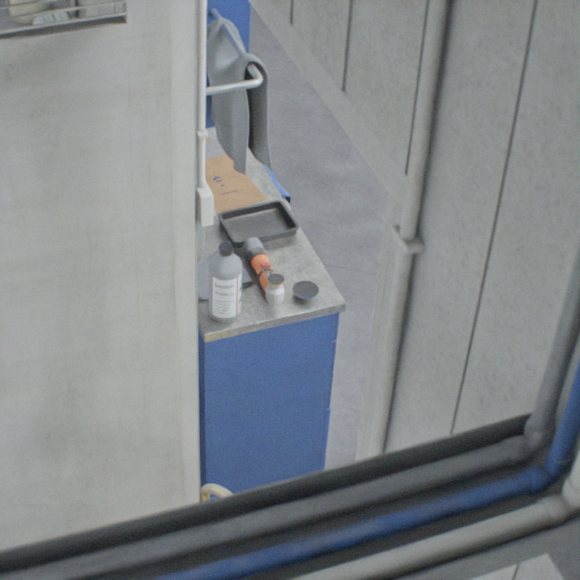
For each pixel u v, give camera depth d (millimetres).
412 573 1010
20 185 2364
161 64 2291
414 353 1432
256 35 6107
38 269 2523
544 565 1203
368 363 1593
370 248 4810
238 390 3302
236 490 3603
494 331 1213
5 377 2697
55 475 2979
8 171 2331
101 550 1011
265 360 3262
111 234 2530
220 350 3169
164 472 3115
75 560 970
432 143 1261
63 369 2743
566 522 1043
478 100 1140
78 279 2580
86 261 2555
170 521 1020
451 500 1044
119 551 981
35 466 2932
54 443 2899
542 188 1059
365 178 5177
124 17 2219
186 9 2277
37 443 2879
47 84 2231
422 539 1039
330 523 1048
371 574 981
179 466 3119
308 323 3229
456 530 1017
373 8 1330
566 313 986
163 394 2914
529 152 1068
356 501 1042
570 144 997
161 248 2604
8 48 2148
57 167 2367
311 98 5656
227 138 2927
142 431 2978
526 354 1155
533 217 1087
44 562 994
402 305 1408
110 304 2661
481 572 1010
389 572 986
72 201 2436
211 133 3823
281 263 3344
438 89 1219
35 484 2977
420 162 1268
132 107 2335
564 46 970
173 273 2664
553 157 1029
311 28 1533
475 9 1103
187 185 2570
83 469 3000
